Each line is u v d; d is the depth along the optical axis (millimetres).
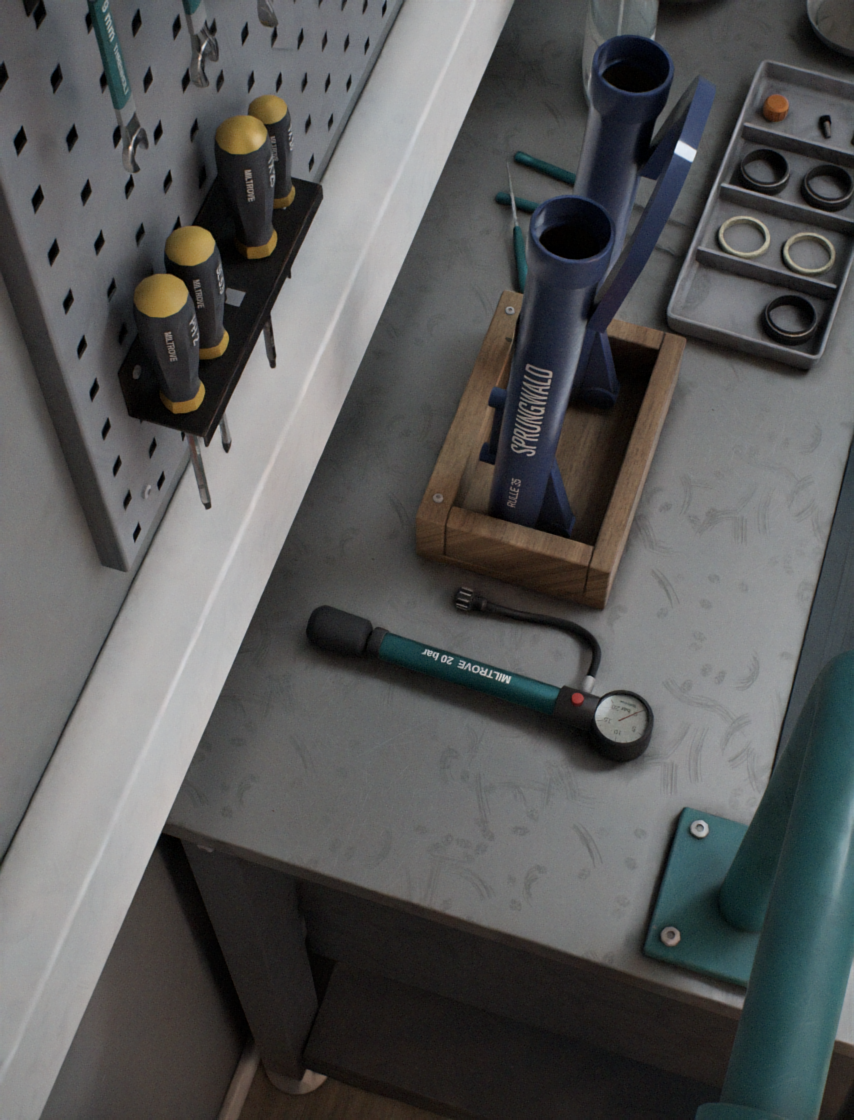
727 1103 740
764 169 1524
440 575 1339
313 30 1119
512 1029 1910
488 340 1370
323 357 1228
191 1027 1693
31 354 876
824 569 1336
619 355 1389
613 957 1197
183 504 1161
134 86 864
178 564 1140
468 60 1413
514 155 1538
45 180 796
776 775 1000
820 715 840
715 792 1254
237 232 1024
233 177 966
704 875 1212
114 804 1061
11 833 1049
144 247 939
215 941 1689
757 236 1489
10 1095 1006
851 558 1340
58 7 759
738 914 1172
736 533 1355
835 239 1487
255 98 996
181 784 1259
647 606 1325
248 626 1319
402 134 1314
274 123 988
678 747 1270
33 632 991
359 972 1941
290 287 1246
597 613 1323
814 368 1429
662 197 1008
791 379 1424
